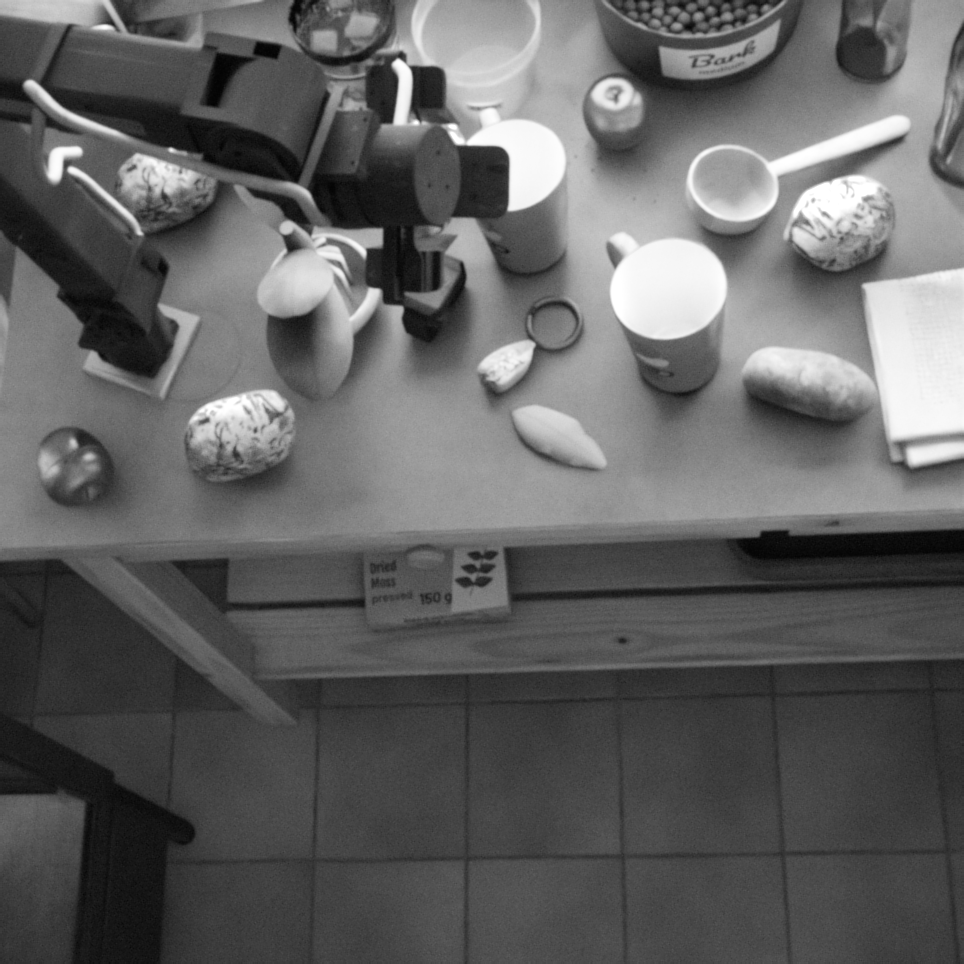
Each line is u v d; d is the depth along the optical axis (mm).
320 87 991
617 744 2118
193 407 1404
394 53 1116
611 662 1911
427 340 1380
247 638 1946
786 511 1301
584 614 1936
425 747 2150
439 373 1384
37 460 1354
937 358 1308
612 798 2095
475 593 1915
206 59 975
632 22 1366
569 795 2103
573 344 1377
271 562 2011
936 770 2053
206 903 2118
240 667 1909
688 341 1248
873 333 1333
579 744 2125
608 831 2081
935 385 1300
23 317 1457
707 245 1392
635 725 2123
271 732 2185
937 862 2015
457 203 1068
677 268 1305
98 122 1003
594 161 1435
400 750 2153
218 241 1458
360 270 1416
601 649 1918
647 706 2130
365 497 1354
